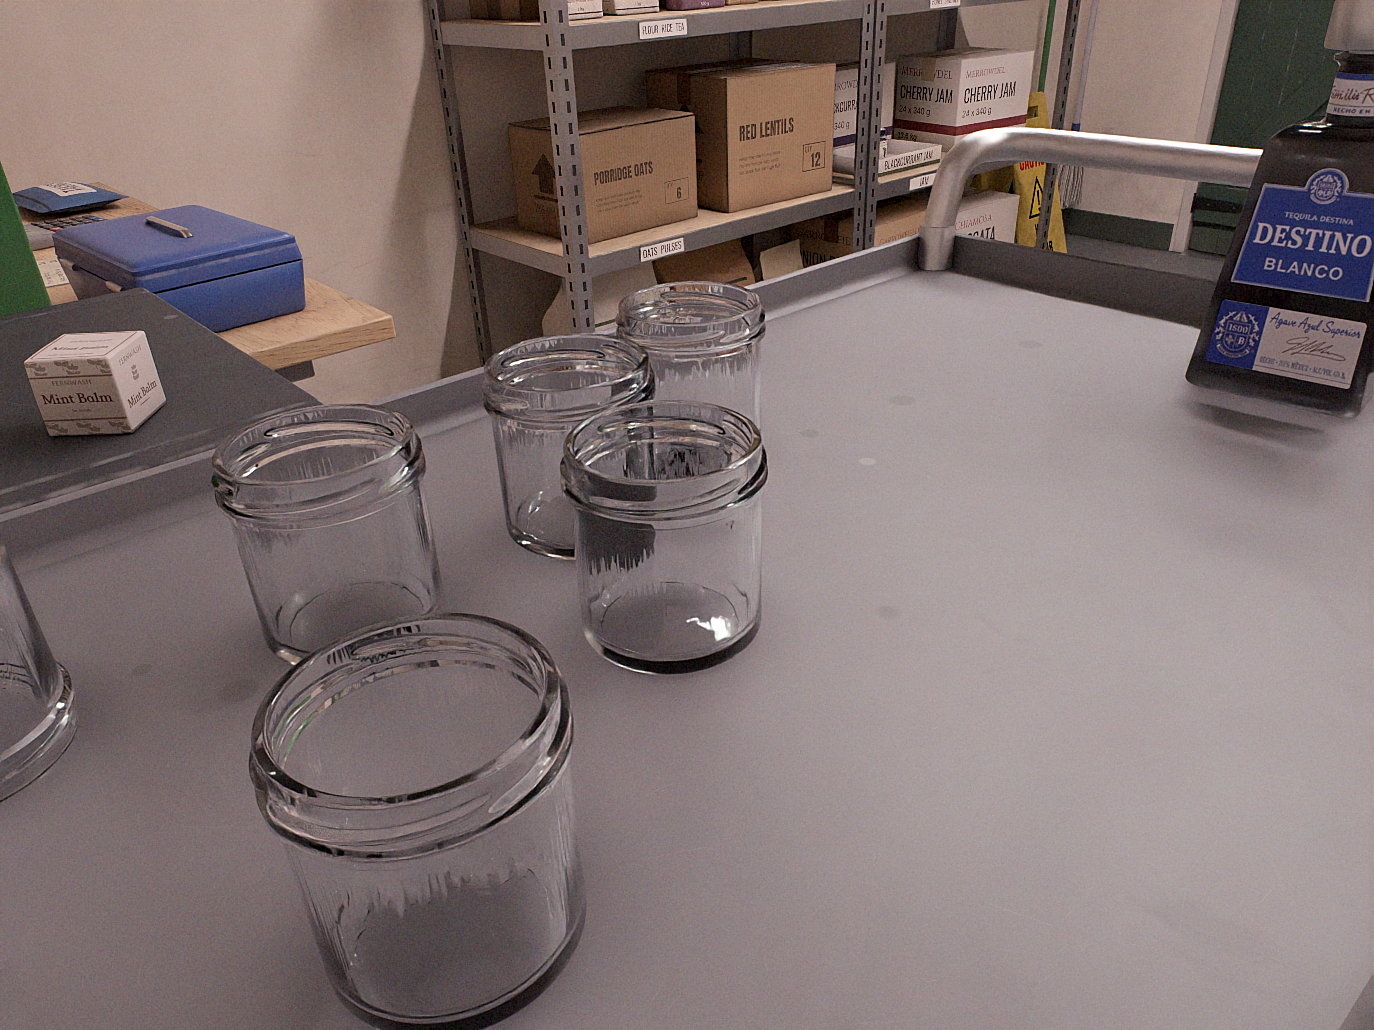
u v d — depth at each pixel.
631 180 2.144
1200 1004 0.221
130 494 0.424
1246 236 0.474
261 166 1.992
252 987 0.234
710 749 0.297
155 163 1.868
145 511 0.430
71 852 0.272
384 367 2.320
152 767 0.300
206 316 0.994
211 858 0.268
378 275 2.232
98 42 1.746
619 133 2.081
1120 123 3.777
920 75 2.872
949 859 0.258
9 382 0.621
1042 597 0.359
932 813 0.272
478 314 2.399
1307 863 0.253
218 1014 0.228
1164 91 3.621
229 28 1.870
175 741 0.310
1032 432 0.479
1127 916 0.241
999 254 0.698
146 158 1.856
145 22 1.780
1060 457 0.455
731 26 2.072
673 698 0.318
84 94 1.759
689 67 2.412
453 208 2.294
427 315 2.346
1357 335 0.457
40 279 0.847
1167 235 3.781
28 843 0.275
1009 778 0.282
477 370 0.518
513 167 2.210
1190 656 0.327
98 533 0.420
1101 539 0.392
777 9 2.136
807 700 0.315
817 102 2.367
